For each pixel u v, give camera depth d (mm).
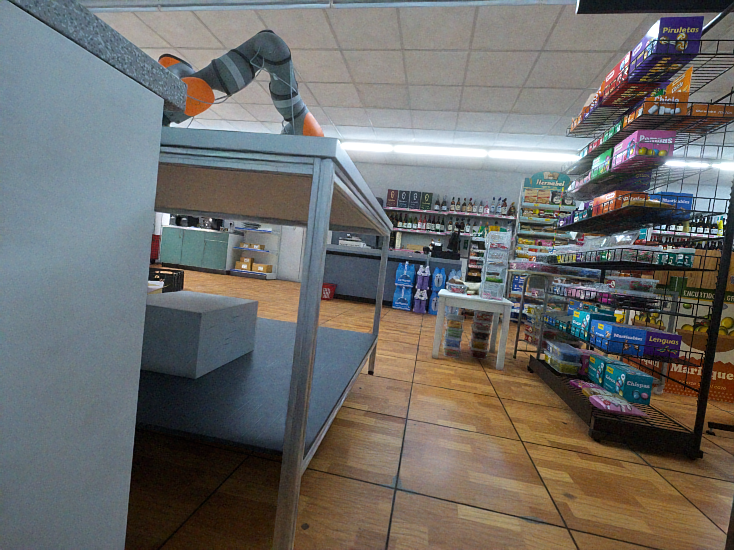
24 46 296
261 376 1067
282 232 7189
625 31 2590
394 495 931
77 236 360
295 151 617
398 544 767
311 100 4374
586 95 3522
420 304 4633
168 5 2822
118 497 453
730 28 2441
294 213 1573
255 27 3051
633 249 1384
